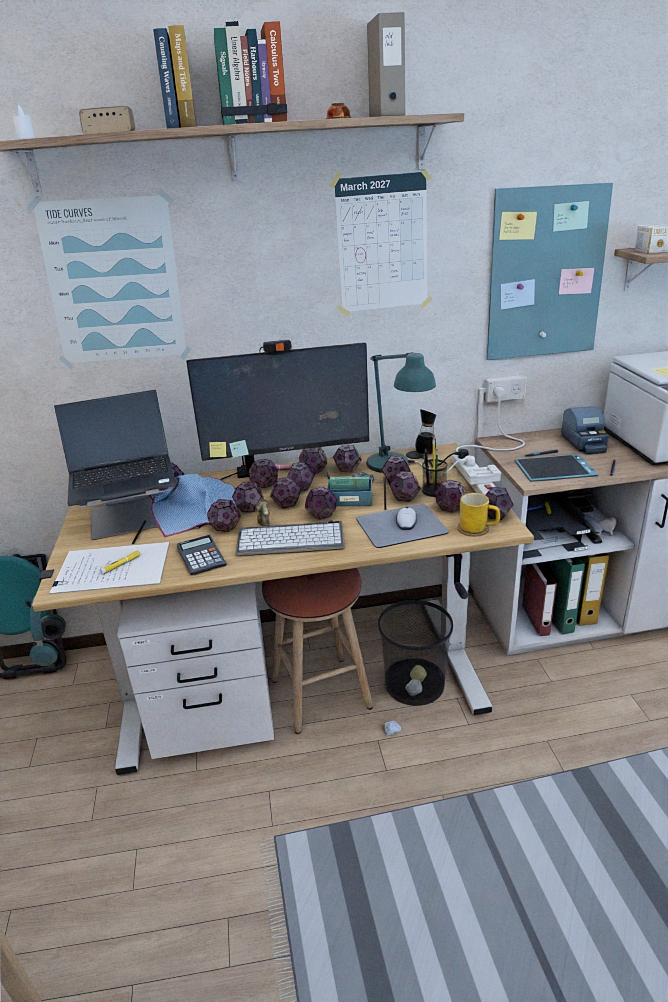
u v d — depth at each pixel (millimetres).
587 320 2420
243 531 1990
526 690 2381
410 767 2114
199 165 1992
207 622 1911
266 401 2038
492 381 2445
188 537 2009
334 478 2132
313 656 2601
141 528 2048
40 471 2347
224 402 2017
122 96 1875
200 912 1732
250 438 2085
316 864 1832
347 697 2399
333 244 2163
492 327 2372
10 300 2074
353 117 2001
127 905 1756
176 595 2029
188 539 1999
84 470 2128
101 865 1862
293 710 2356
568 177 2187
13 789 2105
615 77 2067
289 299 2221
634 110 2122
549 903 1699
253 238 2114
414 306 2303
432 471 2113
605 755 2109
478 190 2160
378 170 2082
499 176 2150
